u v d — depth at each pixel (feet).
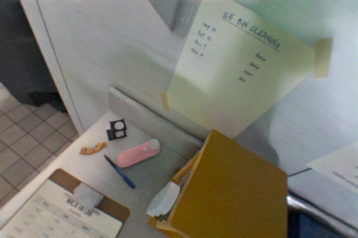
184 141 1.444
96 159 1.350
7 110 3.885
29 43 2.526
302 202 1.322
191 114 1.270
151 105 1.454
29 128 3.809
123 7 0.922
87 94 1.916
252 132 1.126
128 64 1.237
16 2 1.760
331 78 0.678
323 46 0.606
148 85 1.295
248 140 1.196
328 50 0.606
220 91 1.006
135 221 1.151
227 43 0.791
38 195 1.038
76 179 1.192
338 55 0.611
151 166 1.469
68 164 1.248
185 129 1.461
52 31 1.402
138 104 1.470
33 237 0.894
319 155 0.982
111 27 1.066
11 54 2.654
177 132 1.411
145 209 1.226
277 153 1.146
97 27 1.121
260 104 0.934
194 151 1.482
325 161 0.972
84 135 1.446
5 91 4.183
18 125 3.757
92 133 1.484
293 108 0.865
